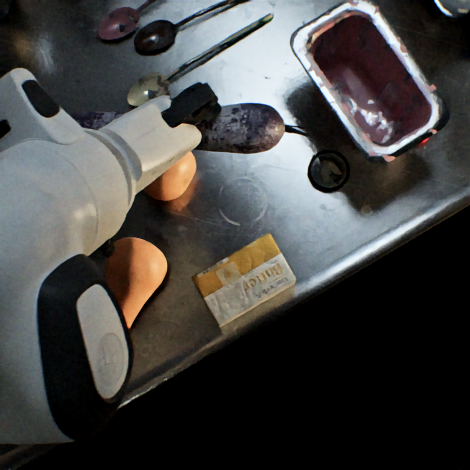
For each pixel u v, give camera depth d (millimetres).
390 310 1882
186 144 664
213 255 996
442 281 1894
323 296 1886
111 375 530
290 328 1873
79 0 1049
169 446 1828
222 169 1014
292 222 1004
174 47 1039
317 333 1872
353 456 1828
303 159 1017
